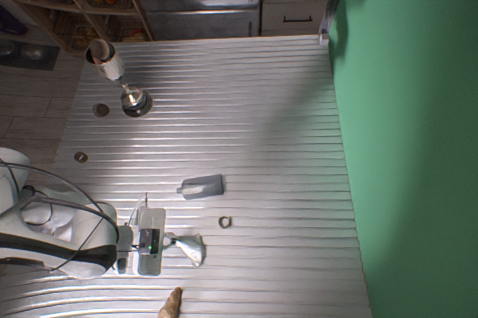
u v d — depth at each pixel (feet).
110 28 7.199
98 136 3.841
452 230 1.681
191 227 3.282
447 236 1.720
